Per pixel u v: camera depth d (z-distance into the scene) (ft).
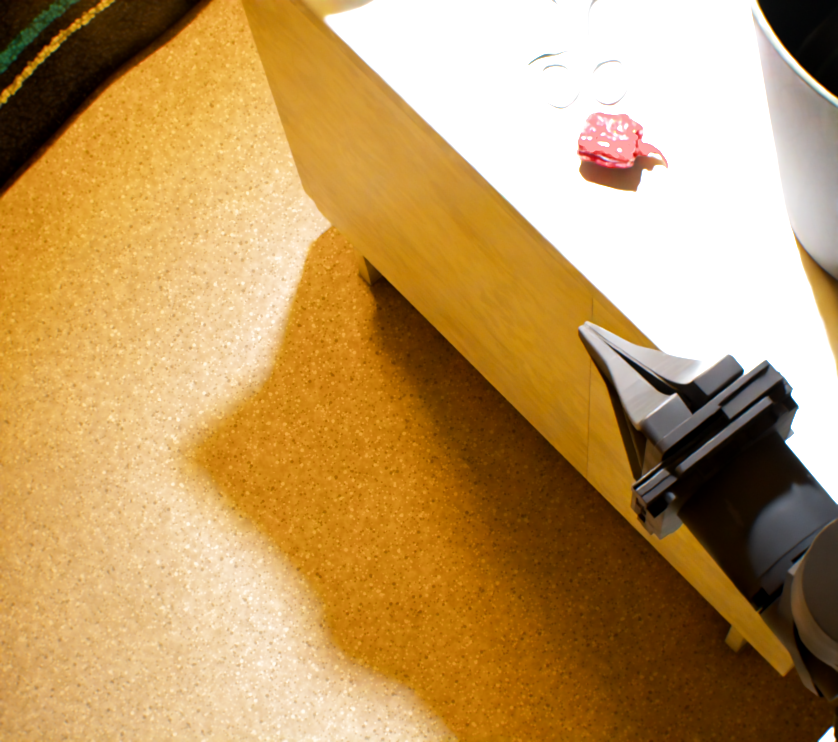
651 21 4.890
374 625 7.249
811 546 2.923
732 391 3.122
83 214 7.665
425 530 7.316
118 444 7.454
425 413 7.414
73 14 7.831
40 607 7.333
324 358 7.484
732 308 4.717
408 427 7.406
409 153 5.575
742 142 4.808
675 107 4.837
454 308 6.632
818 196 4.313
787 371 4.676
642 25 4.889
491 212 5.339
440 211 5.788
